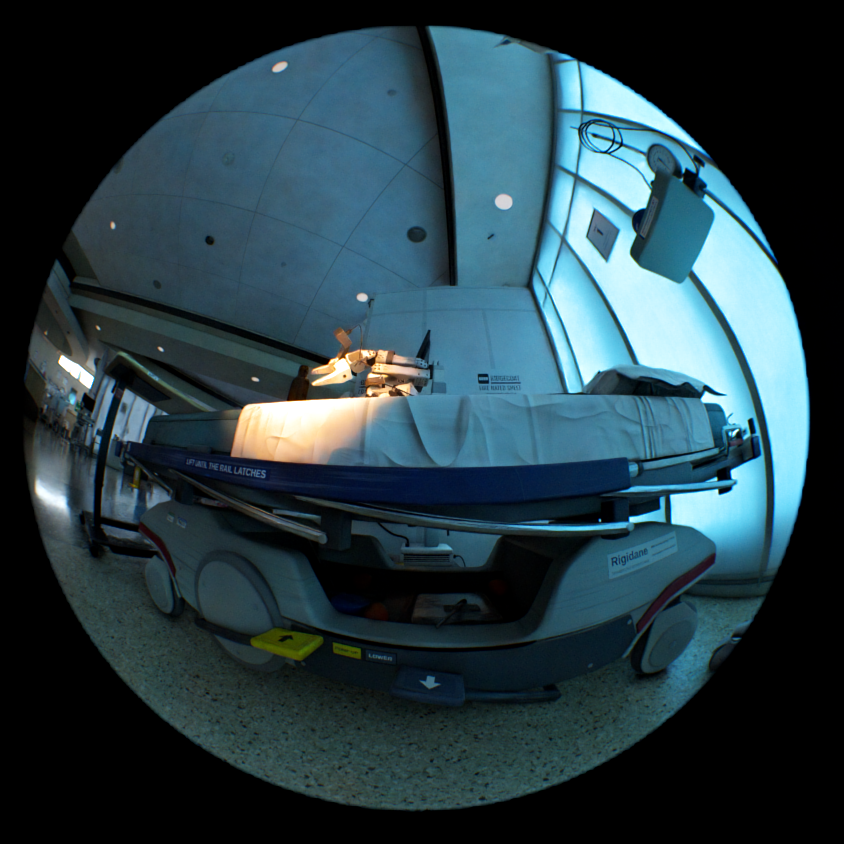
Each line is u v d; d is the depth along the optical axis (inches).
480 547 58.29
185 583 11.84
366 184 67.69
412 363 23.74
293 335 159.70
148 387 28.02
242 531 18.26
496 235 72.03
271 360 164.44
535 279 83.61
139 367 22.36
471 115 28.75
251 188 56.70
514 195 54.85
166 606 10.83
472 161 45.39
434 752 4.34
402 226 88.61
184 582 11.88
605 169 20.75
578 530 8.68
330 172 59.93
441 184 67.98
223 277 100.87
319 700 9.41
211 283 102.15
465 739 5.57
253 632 10.06
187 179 33.97
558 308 68.43
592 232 37.34
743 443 8.01
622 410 12.56
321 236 90.93
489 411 13.82
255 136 31.85
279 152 44.35
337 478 10.80
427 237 93.99
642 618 7.30
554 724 4.68
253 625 10.32
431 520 9.89
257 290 116.51
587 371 55.75
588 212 35.59
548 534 8.94
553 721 5.10
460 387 76.79
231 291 112.55
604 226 31.91
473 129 33.80
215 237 74.26
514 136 33.23
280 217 76.12
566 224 47.95
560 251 57.22
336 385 195.30
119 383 21.48
